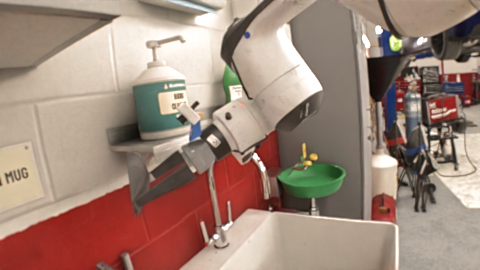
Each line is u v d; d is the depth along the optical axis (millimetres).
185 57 795
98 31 535
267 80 351
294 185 1037
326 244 942
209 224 874
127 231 590
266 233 983
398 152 2615
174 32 752
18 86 389
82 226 490
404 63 2029
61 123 464
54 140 451
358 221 872
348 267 908
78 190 490
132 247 597
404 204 2485
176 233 736
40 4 191
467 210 2090
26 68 401
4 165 362
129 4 606
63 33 279
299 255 1005
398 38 225
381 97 2317
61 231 448
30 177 402
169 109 552
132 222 605
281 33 366
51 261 420
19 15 192
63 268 440
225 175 970
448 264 1507
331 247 933
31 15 201
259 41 346
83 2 228
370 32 9876
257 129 427
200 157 383
